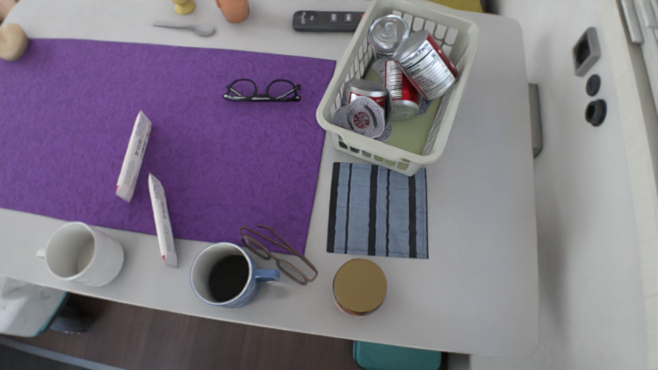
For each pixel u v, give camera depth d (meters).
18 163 0.659
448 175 0.645
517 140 0.668
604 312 0.490
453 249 0.600
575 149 0.621
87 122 0.688
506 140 0.668
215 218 0.620
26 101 0.708
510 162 0.653
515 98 0.699
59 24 0.781
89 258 0.584
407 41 0.593
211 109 0.694
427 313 0.566
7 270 0.590
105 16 0.785
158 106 0.697
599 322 0.497
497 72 0.720
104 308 1.274
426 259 0.595
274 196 0.632
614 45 0.501
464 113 0.688
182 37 0.758
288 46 0.745
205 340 1.239
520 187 0.636
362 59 0.732
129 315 1.266
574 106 0.637
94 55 0.744
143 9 0.789
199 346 1.232
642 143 0.430
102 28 0.772
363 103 0.577
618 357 0.445
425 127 0.674
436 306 0.569
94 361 1.210
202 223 0.617
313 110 0.691
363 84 0.608
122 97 0.706
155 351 1.225
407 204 0.626
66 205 0.629
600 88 0.562
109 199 0.633
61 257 0.545
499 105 0.694
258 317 0.566
